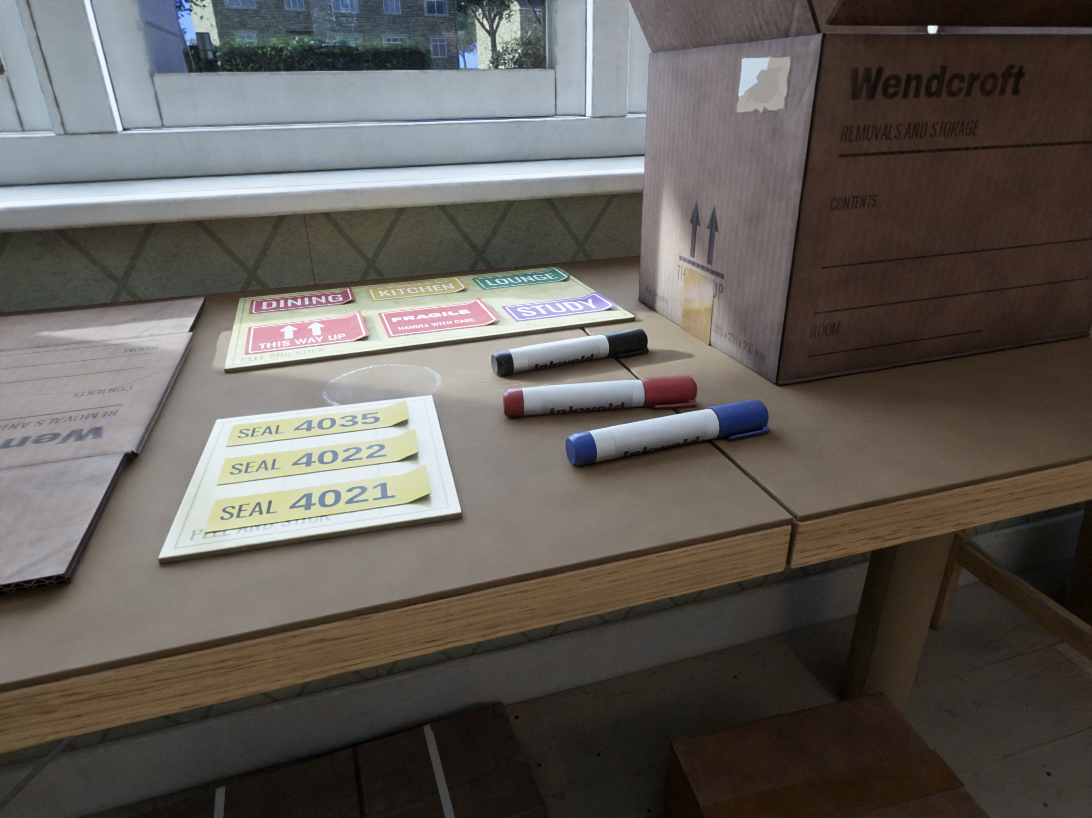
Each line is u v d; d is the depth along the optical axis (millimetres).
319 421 438
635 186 824
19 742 264
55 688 259
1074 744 1066
